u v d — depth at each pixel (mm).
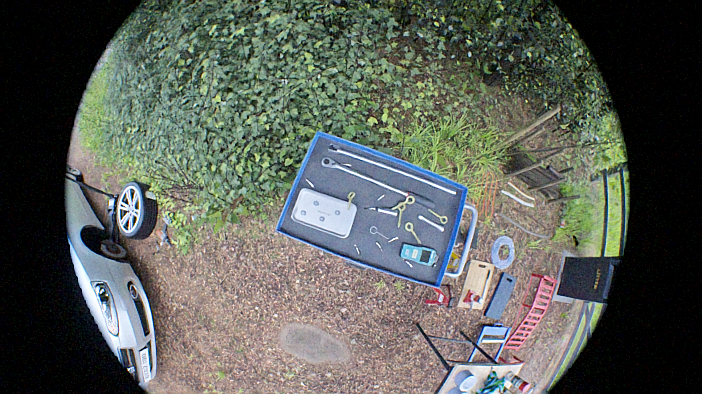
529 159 1705
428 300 1595
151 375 995
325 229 857
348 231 840
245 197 1565
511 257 1669
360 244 859
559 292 1524
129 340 835
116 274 1030
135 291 1170
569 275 1471
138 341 926
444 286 1598
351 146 936
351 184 904
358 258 848
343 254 851
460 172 1807
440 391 766
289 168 1783
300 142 1435
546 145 1741
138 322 1012
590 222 1541
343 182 906
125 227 1498
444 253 850
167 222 1652
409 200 893
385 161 924
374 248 856
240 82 1370
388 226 873
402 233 867
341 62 1265
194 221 1686
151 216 1616
